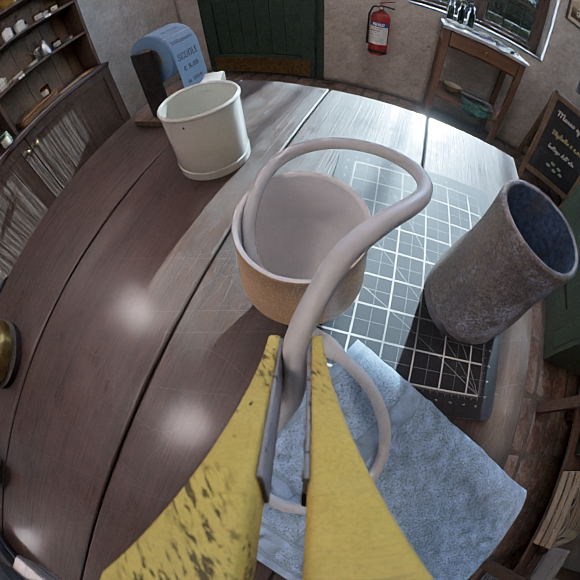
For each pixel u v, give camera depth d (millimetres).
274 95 341
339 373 169
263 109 325
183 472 163
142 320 213
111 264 237
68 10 634
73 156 1361
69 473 155
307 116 313
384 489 140
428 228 231
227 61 2079
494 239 118
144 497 153
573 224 897
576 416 606
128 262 236
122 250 243
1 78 576
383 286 211
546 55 739
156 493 155
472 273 143
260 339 203
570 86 784
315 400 65
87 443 169
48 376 193
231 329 207
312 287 79
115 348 203
